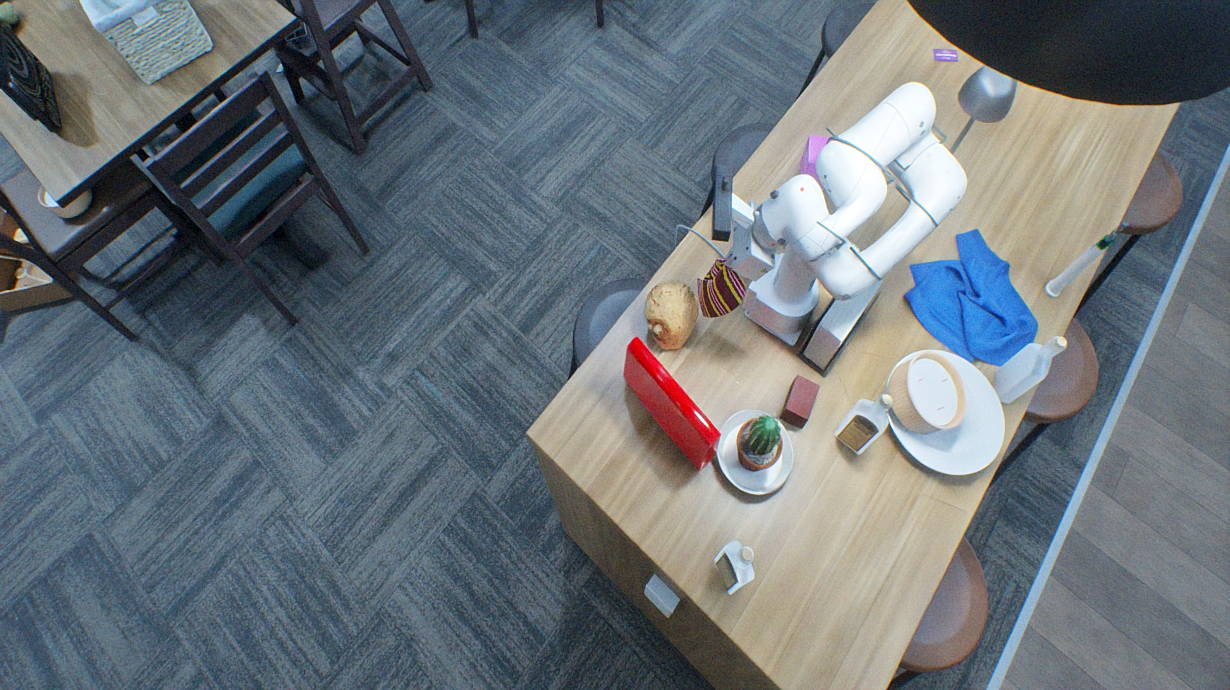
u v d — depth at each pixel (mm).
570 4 3124
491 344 2364
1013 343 1272
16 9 2082
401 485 2154
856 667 1057
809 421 1236
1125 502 2056
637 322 1338
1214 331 2294
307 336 2403
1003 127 1525
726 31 3012
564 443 1233
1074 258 1369
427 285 2480
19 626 2005
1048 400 1515
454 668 1916
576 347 1623
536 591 2000
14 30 2039
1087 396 1524
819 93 1589
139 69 1870
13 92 1713
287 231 2609
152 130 1847
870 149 931
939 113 1549
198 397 2313
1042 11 471
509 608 1981
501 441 2207
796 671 1057
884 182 945
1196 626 1900
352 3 2427
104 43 2000
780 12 3054
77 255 2087
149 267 2319
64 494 2178
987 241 1393
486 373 2316
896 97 935
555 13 3101
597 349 1315
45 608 2025
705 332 1323
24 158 1811
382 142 2792
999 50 502
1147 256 2432
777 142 1528
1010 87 1222
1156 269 2407
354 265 2529
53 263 2057
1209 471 2088
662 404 1153
